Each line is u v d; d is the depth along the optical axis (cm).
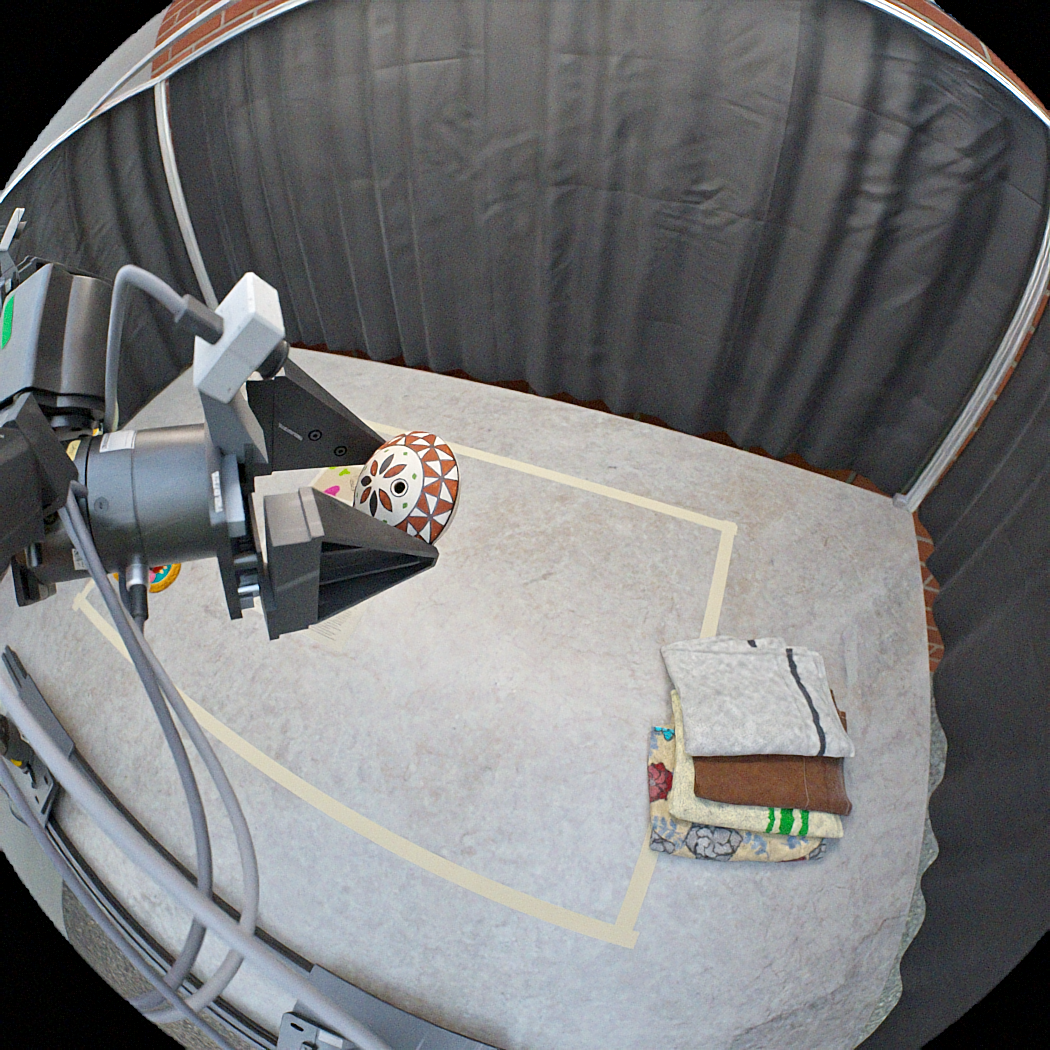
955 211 38.3
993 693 38.8
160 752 43.0
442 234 68.7
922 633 55.2
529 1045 27.7
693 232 56.4
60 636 50.1
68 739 37.8
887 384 60.0
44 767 33.3
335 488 69.8
